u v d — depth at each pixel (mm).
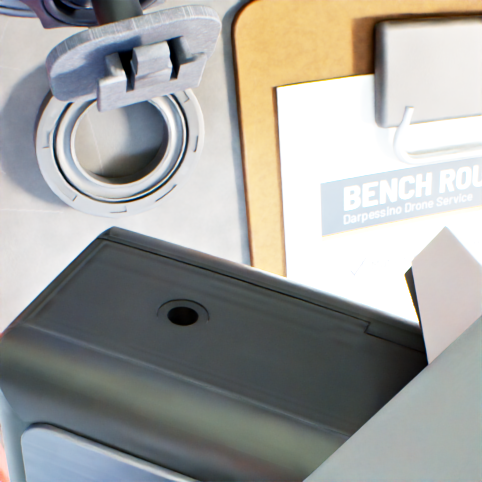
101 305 89
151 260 96
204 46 106
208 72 162
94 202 167
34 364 83
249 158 177
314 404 82
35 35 143
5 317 186
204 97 165
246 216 190
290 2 154
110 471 84
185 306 91
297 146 178
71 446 83
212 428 80
